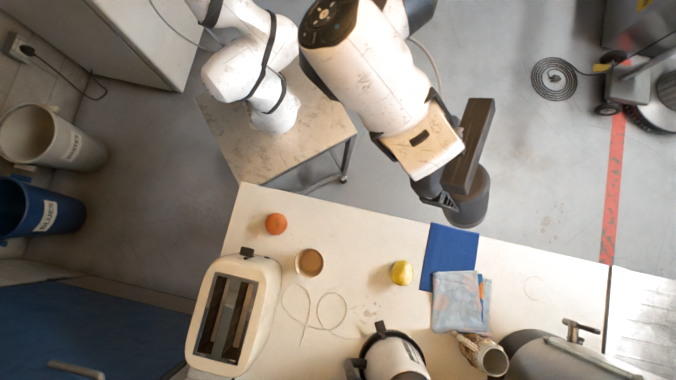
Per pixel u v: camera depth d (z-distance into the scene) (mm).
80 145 1668
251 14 668
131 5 1376
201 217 1854
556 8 2069
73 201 1776
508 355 820
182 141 1926
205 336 755
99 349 976
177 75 1829
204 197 1872
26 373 777
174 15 1680
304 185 1884
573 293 921
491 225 1848
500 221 1852
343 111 1093
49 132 1730
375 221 953
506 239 1835
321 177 1892
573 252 1824
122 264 1812
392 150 365
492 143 1926
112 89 1978
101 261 1814
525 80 1990
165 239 1834
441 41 2031
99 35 1447
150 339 1132
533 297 919
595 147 1922
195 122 1945
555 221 1852
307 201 962
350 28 279
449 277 921
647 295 920
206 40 2031
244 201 962
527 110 1959
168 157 1910
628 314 912
